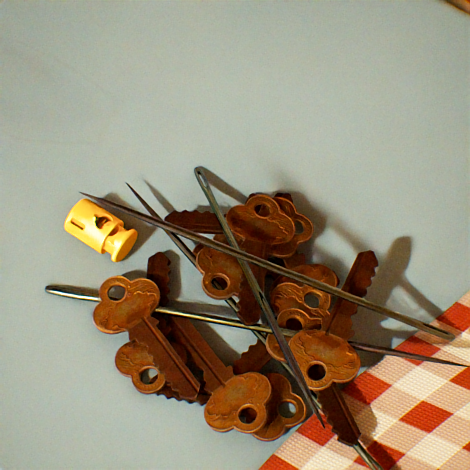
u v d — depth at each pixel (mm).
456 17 526
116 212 472
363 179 487
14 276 457
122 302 447
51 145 483
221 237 469
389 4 527
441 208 484
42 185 475
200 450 433
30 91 493
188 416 438
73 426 433
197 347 444
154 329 442
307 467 432
